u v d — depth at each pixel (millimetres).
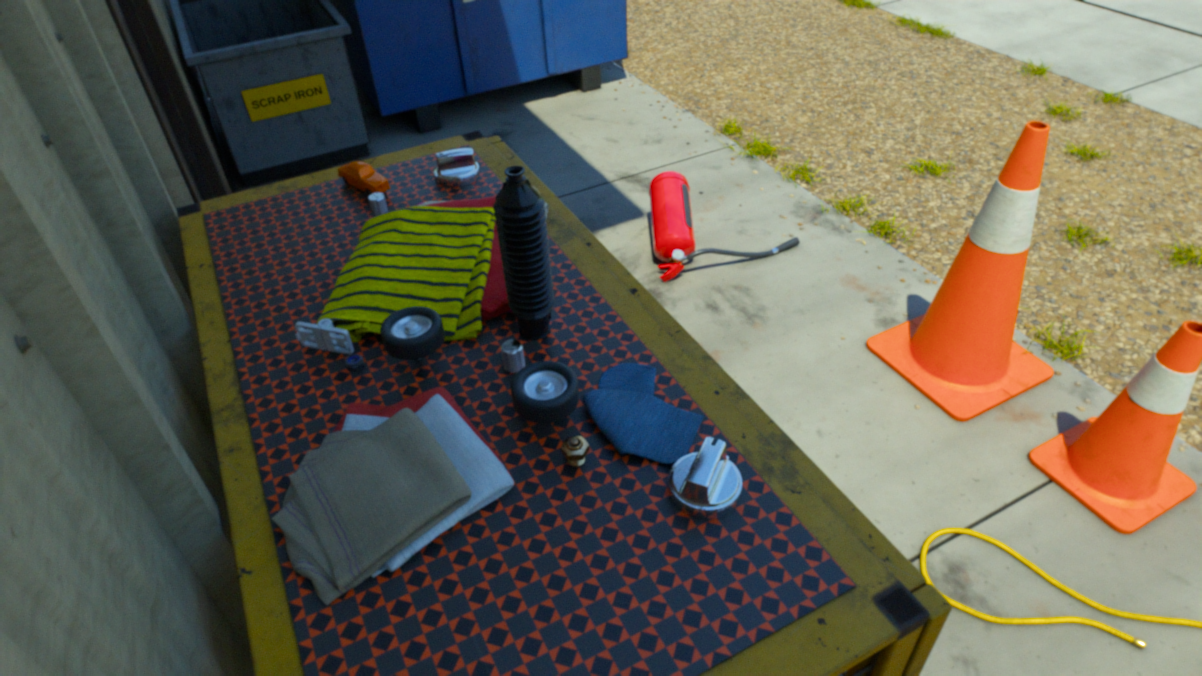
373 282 825
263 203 1026
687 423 684
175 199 1330
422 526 593
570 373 679
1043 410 1987
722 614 545
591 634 537
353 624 551
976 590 1607
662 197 2560
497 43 3344
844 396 2057
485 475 628
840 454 1905
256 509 636
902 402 2031
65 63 823
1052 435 1921
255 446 688
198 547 616
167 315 813
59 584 363
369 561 568
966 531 1706
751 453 660
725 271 2517
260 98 2843
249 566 594
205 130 2712
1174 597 1574
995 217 1804
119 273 743
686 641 530
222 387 753
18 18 616
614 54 3643
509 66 3430
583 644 532
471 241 877
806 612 543
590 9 3457
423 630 545
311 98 2928
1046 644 1511
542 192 1049
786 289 2429
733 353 2208
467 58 3298
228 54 2690
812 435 1956
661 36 4223
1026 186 1741
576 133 3350
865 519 620
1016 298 1917
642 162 3119
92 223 708
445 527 596
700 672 513
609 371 741
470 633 542
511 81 3475
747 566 573
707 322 2321
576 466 655
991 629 1540
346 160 3241
